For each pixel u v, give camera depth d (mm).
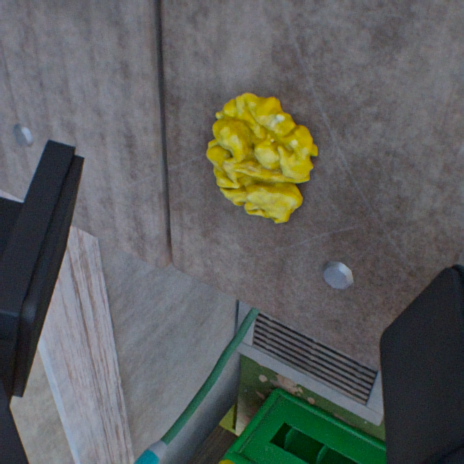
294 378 1615
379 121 131
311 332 189
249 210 160
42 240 99
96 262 965
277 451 1626
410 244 147
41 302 102
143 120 172
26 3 168
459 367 116
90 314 1016
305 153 139
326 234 160
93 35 162
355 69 126
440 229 139
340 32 123
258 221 172
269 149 141
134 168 188
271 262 179
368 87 127
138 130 176
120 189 198
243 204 171
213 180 172
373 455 1616
